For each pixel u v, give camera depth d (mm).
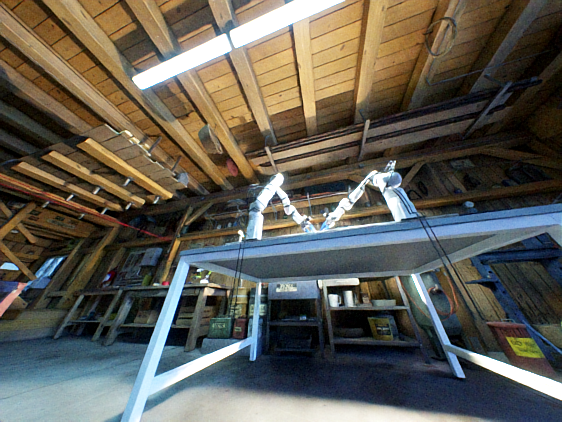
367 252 962
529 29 1901
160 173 2435
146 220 4766
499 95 2005
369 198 3076
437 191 2792
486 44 1997
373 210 2789
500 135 2808
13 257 3201
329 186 3408
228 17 1651
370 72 2065
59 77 2061
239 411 826
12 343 2510
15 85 2132
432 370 1272
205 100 2324
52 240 5411
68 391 1052
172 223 4212
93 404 907
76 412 841
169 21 1805
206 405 880
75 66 2131
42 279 4112
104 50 1850
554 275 1606
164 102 2524
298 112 2689
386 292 2196
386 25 1856
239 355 1718
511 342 1274
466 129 2446
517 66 2201
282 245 798
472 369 1270
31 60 2072
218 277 3087
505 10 1774
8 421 783
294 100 2529
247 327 1916
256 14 1771
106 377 1249
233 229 3450
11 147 2948
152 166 2310
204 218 4096
